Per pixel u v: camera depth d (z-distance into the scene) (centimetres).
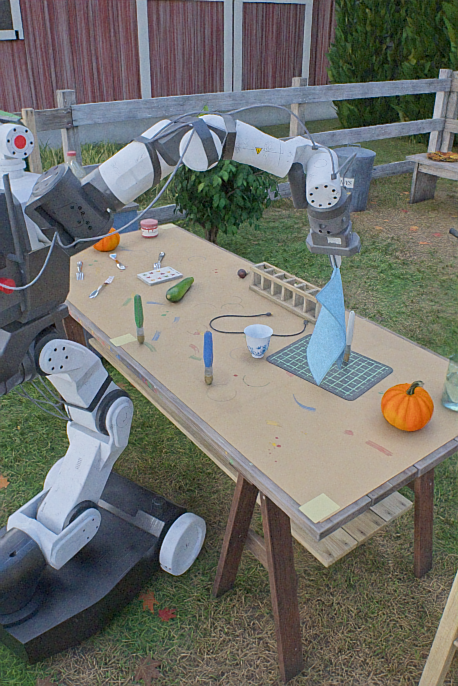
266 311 191.3
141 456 236.9
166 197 579.6
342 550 153.8
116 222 270.4
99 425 164.3
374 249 452.0
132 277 216.0
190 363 162.5
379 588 182.1
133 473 227.9
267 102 500.0
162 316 187.9
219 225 424.6
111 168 107.9
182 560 186.1
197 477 226.7
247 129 107.6
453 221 514.4
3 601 150.1
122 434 169.5
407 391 134.1
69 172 107.6
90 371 154.4
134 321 184.8
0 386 129.8
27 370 136.0
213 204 392.5
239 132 106.9
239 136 106.9
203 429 137.1
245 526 157.8
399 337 176.4
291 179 115.0
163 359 164.4
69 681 155.3
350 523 162.1
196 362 163.0
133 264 227.3
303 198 118.5
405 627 168.6
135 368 160.8
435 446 131.0
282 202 557.8
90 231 113.1
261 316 188.1
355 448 130.6
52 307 134.4
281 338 175.3
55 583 164.3
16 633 150.1
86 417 165.1
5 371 129.4
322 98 535.2
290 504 115.7
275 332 178.6
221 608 174.9
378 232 485.6
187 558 188.9
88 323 184.0
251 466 125.6
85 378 154.0
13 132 115.4
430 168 537.7
